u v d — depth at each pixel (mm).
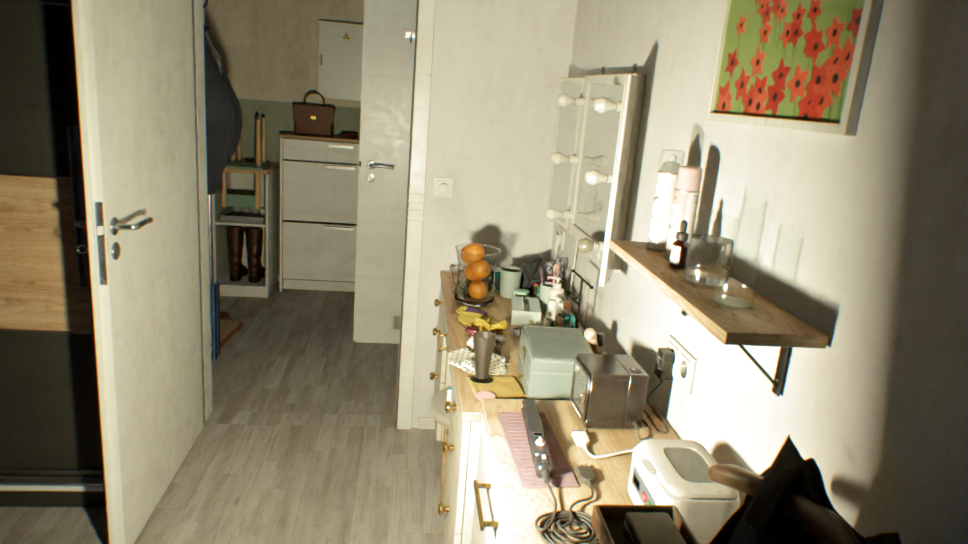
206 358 2961
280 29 4638
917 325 843
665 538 894
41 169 2089
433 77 2713
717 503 1099
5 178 2085
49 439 2316
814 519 793
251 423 3023
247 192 4882
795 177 1123
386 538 2341
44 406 2284
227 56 4646
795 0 1134
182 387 2625
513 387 1810
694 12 1563
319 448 2868
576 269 2504
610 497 1266
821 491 805
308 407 3211
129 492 2146
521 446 1415
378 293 3966
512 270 2639
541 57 2737
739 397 1270
